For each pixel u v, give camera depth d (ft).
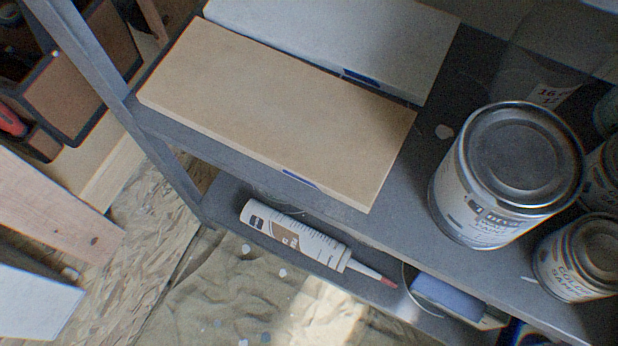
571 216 1.678
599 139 1.793
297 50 1.891
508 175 1.319
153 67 1.918
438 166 1.752
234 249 3.296
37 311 2.693
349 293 2.917
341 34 1.903
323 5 1.959
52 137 2.569
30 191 2.265
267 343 3.063
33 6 1.270
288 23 1.924
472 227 1.468
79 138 2.699
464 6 2.025
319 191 1.715
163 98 1.791
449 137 1.797
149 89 1.806
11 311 2.474
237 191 3.106
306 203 1.698
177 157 3.568
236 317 3.126
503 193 1.298
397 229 1.661
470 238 1.551
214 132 1.736
